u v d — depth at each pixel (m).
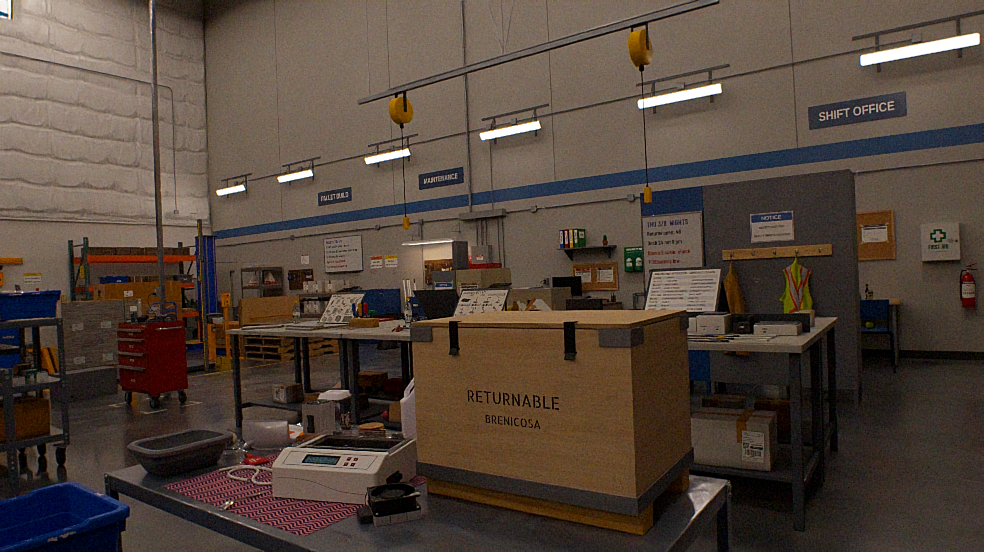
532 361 1.489
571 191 9.910
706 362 5.691
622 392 1.362
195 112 15.757
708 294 3.558
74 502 1.827
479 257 10.871
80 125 13.499
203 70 15.934
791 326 3.050
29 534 1.765
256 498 1.731
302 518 1.570
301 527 1.511
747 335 3.135
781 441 3.504
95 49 13.783
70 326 8.856
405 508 1.533
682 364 1.662
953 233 6.889
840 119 7.647
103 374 7.187
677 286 3.699
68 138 13.305
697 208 5.695
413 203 11.904
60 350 4.269
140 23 14.671
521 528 1.456
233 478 1.907
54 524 1.821
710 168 8.620
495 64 4.964
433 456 1.673
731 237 5.525
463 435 1.613
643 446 1.396
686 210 5.756
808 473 2.925
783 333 3.073
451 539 1.410
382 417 4.489
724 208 5.553
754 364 5.442
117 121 14.158
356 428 2.532
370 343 12.046
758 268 5.399
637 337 1.375
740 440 3.048
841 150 7.656
